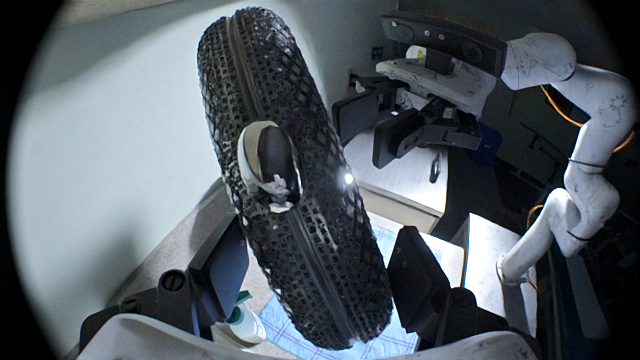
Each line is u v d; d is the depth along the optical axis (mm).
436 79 141
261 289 397
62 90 72
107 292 188
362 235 80
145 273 285
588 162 143
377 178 664
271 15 75
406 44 2250
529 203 1902
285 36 78
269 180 58
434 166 739
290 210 64
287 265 73
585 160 150
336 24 643
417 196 611
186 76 284
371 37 994
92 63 98
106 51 110
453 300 53
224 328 316
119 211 230
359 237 78
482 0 1293
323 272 73
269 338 317
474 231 557
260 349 296
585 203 150
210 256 60
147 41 170
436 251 483
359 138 848
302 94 75
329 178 75
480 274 441
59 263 93
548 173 2050
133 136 229
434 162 760
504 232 548
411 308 66
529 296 344
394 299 84
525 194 2040
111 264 209
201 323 52
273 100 70
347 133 155
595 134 114
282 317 355
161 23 172
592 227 131
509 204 1910
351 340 78
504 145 2417
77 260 129
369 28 920
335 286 73
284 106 72
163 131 288
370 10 835
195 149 376
